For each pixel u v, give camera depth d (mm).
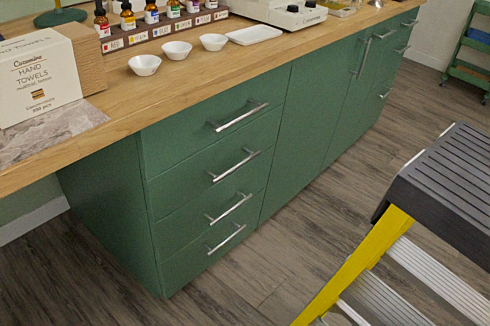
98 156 805
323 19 876
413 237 1372
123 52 699
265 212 1275
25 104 478
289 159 1158
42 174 450
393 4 1168
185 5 939
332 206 1521
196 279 1226
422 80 2611
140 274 1118
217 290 1191
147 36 736
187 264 1018
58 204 1409
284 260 1296
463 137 463
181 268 1003
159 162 659
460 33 2518
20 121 486
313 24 886
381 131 2001
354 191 1597
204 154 758
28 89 469
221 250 1160
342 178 1668
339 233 1399
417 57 2898
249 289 1196
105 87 566
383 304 556
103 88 564
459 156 423
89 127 482
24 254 1268
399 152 1843
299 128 1078
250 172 983
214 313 1119
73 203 1354
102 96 556
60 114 508
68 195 1350
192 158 733
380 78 1508
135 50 707
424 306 1111
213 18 849
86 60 513
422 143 1917
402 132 2001
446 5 2491
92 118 500
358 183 1641
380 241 469
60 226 1392
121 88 577
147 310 1119
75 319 1074
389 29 1195
